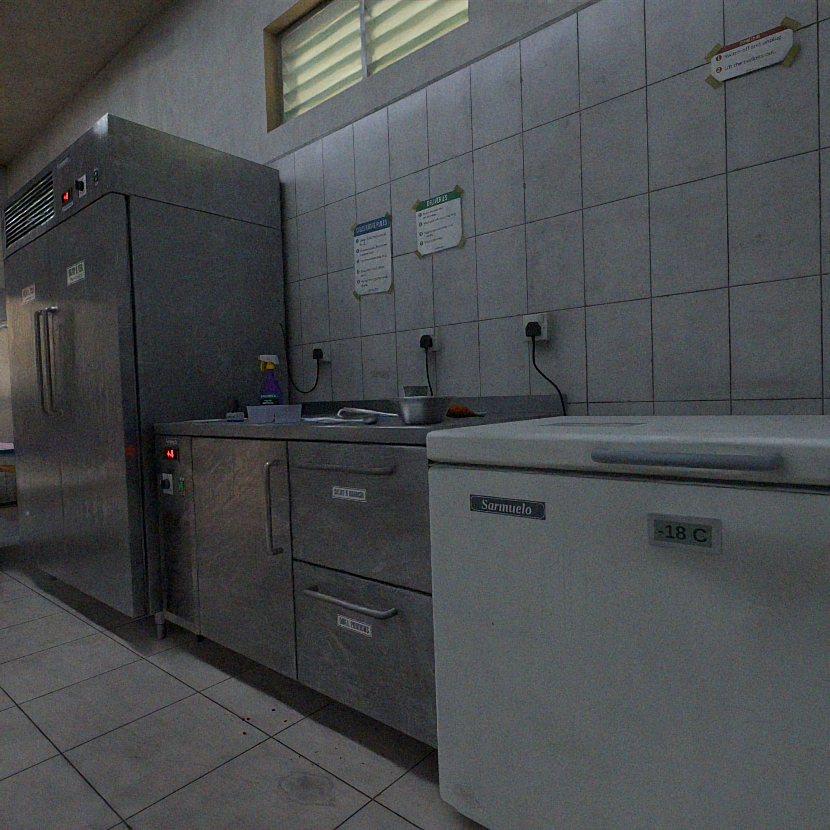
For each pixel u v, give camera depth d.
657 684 0.937
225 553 1.889
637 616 0.954
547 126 1.825
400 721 1.396
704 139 1.532
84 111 4.217
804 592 0.799
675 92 1.573
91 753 1.550
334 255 2.511
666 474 0.913
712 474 0.867
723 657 0.870
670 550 0.914
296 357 2.719
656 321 1.635
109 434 2.215
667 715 0.929
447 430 1.228
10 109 4.474
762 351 1.467
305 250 2.638
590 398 1.774
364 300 2.402
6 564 3.471
